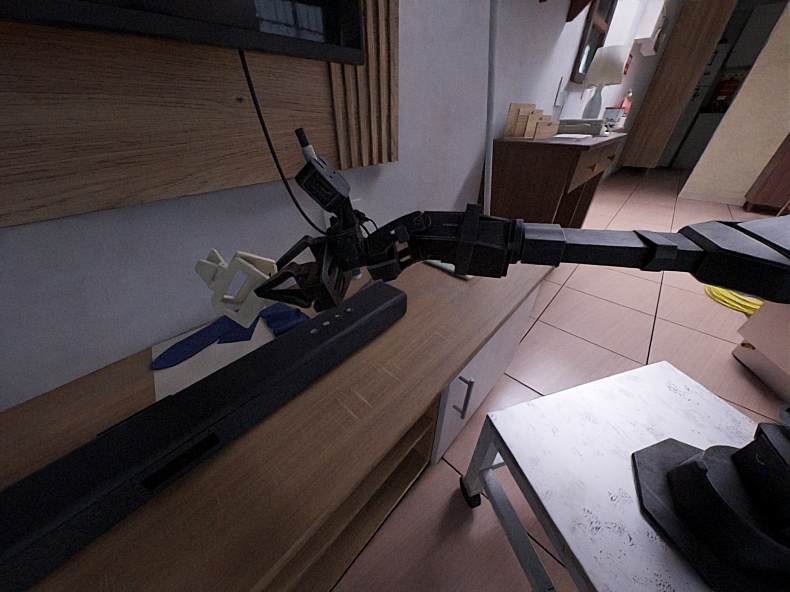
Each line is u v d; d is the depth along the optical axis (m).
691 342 1.170
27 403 0.378
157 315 0.466
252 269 0.311
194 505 0.277
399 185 0.782
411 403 0.373
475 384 0.656
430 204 0.931
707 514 0.334
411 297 0.591
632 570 0.325
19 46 0.262
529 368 1.062
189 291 0.488
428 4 0.619
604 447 0.448
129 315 0.437
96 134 0.320
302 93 0.469
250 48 0.316
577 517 0.370
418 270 0.694
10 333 0.350
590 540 0.350
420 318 0.530
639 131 4.003
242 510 0.273
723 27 3.159
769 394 0.948
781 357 0.900
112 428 0.288
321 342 0.393
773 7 3.700
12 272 0.332
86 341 0.410
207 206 0.458
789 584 0.306
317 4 0.346
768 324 0.950
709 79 4.107
